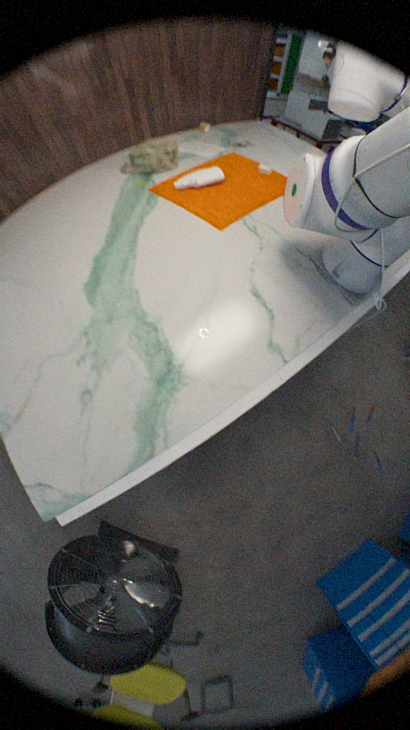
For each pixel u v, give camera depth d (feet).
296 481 3.964
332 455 4.047
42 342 1.517
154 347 1.494
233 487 3.970
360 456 4.016
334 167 0.588
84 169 2.054
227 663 2.797
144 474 1.339
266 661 2.764
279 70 3.224
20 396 1.432
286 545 3.670
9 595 3.072
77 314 1.557
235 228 1.710
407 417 4.147
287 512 3.833
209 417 1.401
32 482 1.298
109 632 1.331
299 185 0.894
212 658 2.867
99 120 1.495
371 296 1.593
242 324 1.522
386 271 1.649
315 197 0.822
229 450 4.117
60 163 1.770
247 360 1.471
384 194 0.473
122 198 1.839
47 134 1.289
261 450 4.107
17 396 1.432
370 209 0.614
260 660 2.789
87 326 1.534
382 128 0.297
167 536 3.760
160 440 1.374
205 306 1.551
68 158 1.775
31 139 1.219
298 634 2.999
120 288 1.593
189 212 1.759
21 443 1.358
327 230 1.040
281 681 2.428
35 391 1.439
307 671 2.236
